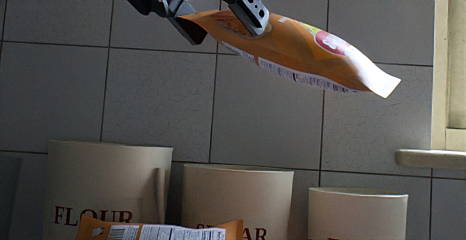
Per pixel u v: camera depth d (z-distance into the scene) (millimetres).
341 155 1045
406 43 1065
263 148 1048
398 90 1056
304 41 624
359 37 1068
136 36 1073
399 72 1060
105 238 817
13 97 1064
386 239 904
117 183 890
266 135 1051
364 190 1018
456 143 1181
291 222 1034
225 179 899
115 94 1062
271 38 622
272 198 911
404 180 1039
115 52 1071
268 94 1059
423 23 1069
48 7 1081
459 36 1235
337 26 1070
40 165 1050
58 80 1066
